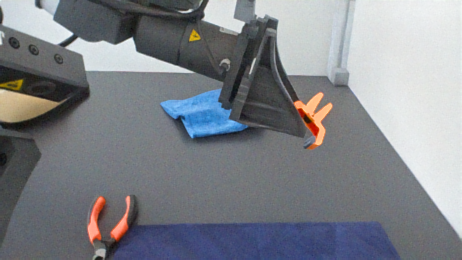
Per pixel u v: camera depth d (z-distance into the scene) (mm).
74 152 765
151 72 1179
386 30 869
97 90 1044
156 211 617
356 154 790
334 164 755
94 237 547
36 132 831
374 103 930
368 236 580
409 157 750
